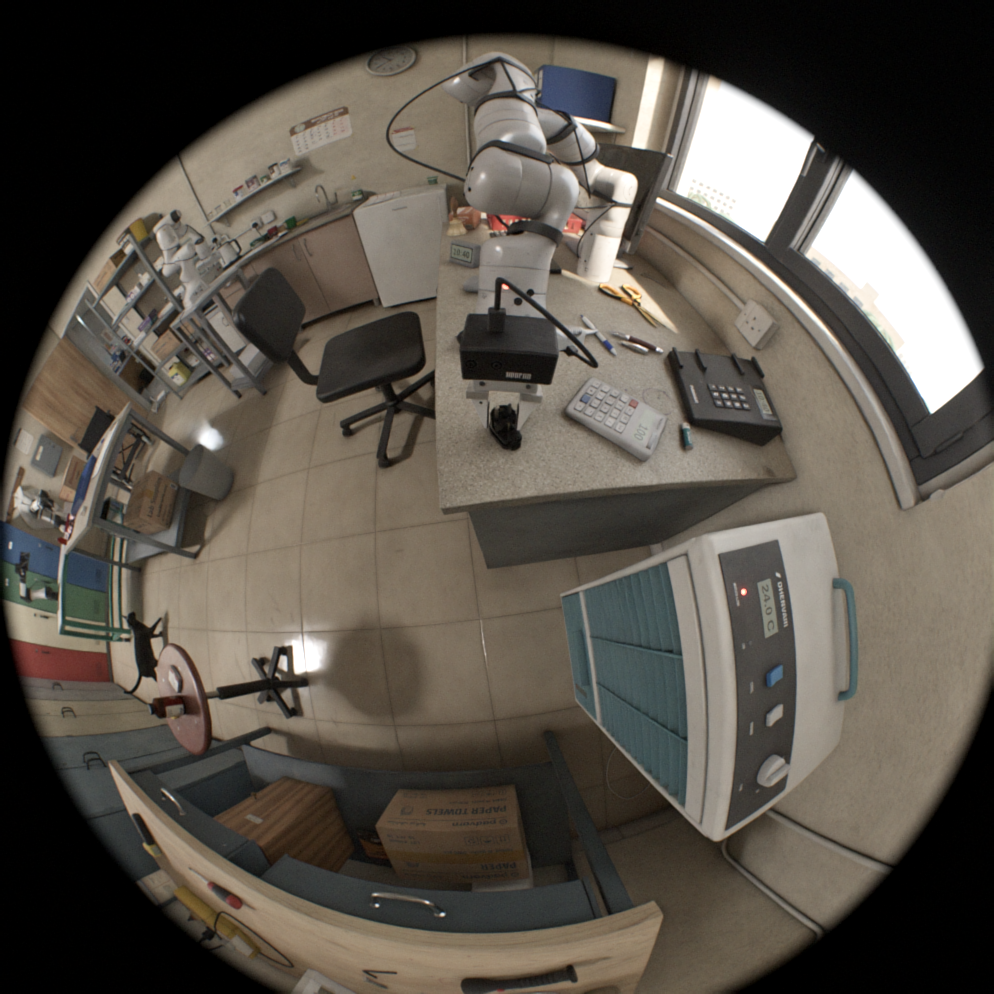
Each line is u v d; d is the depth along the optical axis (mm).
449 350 445
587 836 346
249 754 671
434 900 198
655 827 720
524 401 319
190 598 1017
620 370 439
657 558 346
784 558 241
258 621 1016
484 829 493
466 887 539
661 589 363
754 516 557
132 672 796
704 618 253
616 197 284
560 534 670
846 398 226
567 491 375
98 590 768
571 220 609
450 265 556
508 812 564
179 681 404
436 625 1044
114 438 406
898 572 164
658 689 359
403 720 943
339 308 1468
